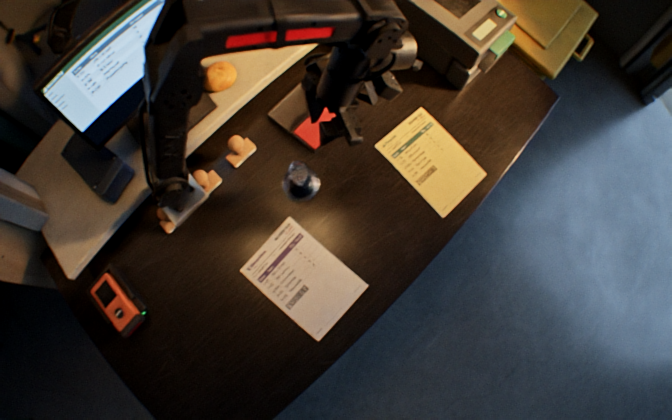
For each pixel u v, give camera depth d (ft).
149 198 2.675
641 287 5.477
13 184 2.061
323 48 2.979
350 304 2.520
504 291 5.501
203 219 2.645
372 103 1.895
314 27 1.277
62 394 4.931
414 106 2.864
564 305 5.436
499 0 3.248
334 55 1.645
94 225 2.356
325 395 5.137
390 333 5.361
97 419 4.873
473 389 5.146
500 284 5.527
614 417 4.883
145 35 1.803
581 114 6.268
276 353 2.442
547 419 4.971
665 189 5.955
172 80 1.147
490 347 5.300
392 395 5.141
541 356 5.245
